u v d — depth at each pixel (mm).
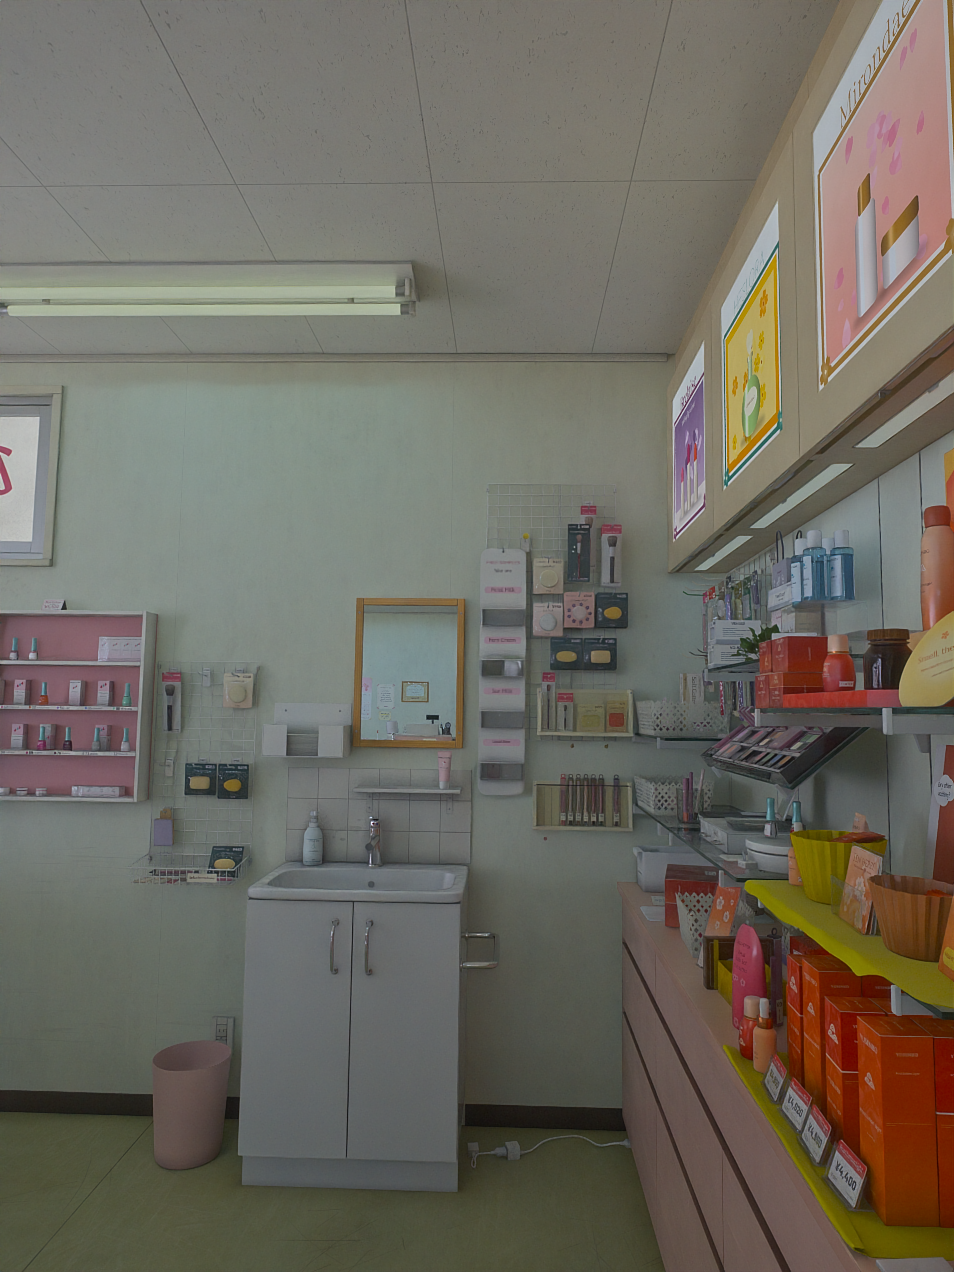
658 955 1871
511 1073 2563
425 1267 1900
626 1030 2461
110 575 2752
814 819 1886
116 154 1794
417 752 2664
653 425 2737
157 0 1401
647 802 2415
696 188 1883
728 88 1581
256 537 2747
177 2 1404
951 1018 803
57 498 2783
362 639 2688
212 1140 2331
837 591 1557
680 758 2634
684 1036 1658
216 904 2641
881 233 1159
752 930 1404
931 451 1377
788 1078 1210
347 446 2765
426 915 2217
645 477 2721
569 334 2621
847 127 1281
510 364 2772
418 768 2659
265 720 2690
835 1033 1016
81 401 2811
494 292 2364
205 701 2703
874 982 1095
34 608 2751
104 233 2095
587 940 2592
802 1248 989
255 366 2802
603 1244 1990
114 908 2651
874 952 996
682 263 2198
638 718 2582
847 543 1567
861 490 1651
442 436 2757
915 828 1417
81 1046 2615
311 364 2796
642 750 2640
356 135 1724
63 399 2814
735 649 2016
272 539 2745
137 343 2728
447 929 2211
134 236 2106
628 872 2607
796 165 1496
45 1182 2217
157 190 1917
